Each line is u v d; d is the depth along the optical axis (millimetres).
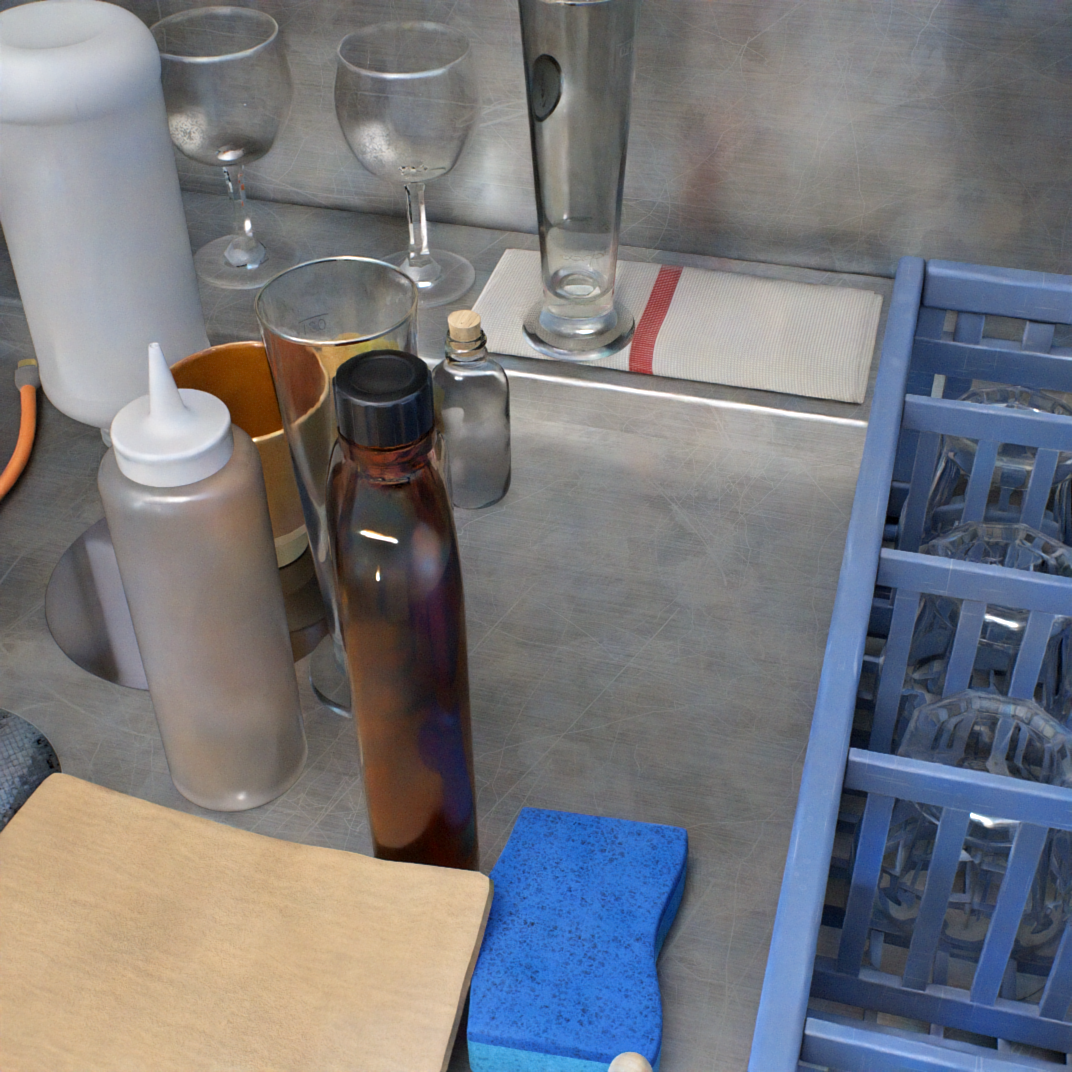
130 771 647
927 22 790
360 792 636
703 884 599
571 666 690
